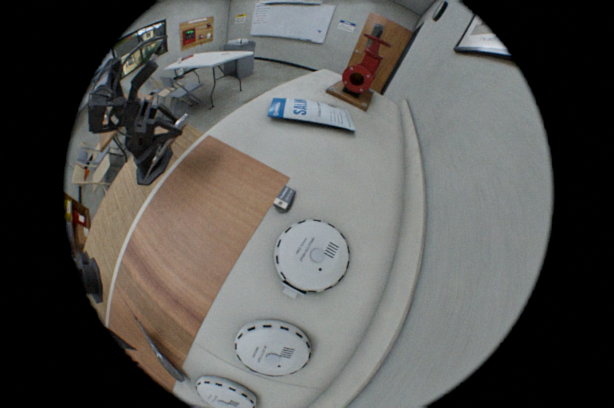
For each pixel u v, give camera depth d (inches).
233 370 3.98
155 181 12.92
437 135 12.43
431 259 7.52
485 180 4.79
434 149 12.52
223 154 12.31
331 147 15.65
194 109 62.49
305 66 115.97
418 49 26.48
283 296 8.42
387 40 59.10
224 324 6.26
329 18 62.57
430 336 3.29
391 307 7.58
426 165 13.36
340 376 4.81
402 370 2.53
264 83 87.39
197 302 6.40
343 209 12.51
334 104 20.79
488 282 2.17
